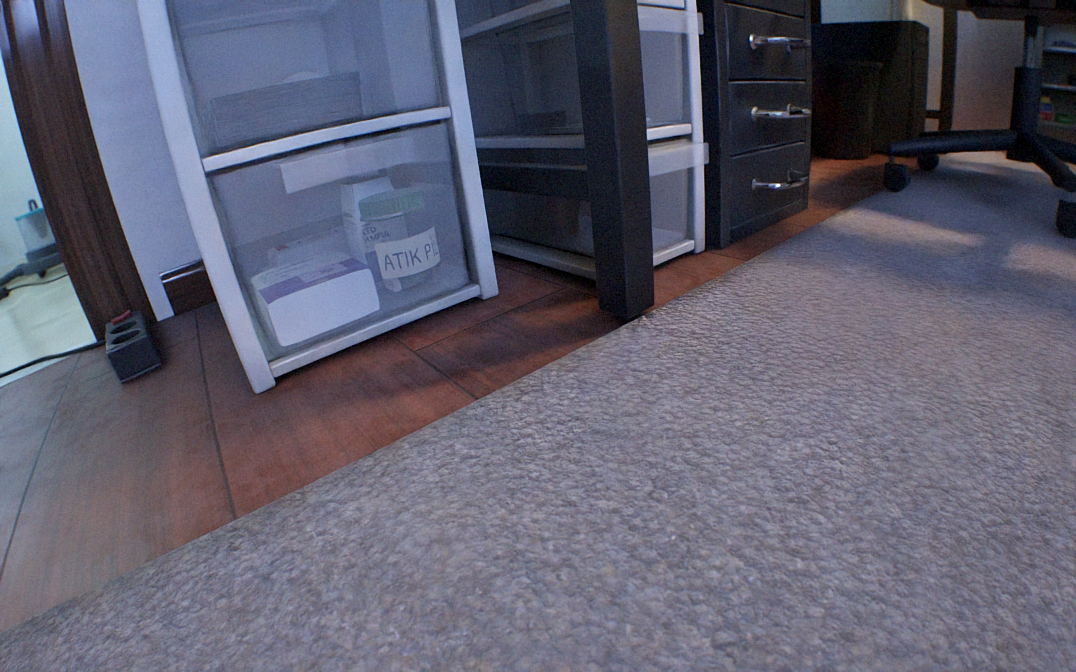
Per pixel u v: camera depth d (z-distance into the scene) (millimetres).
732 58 543
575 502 265
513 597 214
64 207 514
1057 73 2445
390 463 310
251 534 257
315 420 374
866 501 232
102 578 228
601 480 279
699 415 321
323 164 760
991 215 669
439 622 204
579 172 446
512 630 198
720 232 623
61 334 678
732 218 631
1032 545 180
